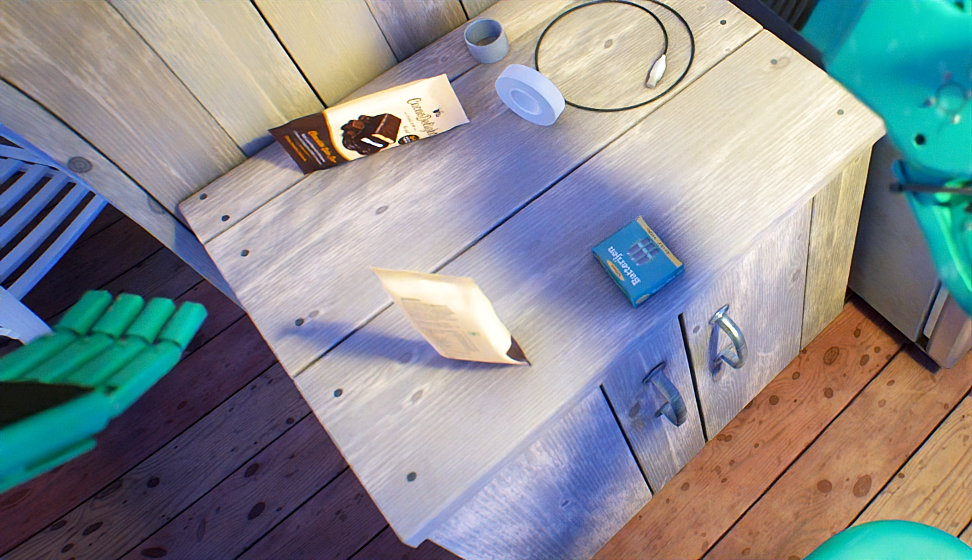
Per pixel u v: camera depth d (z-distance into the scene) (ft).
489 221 2.707
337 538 3.923
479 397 2.381
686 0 3.242
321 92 2.964
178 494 4.057
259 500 4.028
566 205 2.732
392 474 2.269
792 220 2.890
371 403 2.382
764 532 3.879
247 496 4.040
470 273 2.604
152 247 4.849
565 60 3.087
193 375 4.399
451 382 2.409
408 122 2.785
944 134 1.349
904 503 3.929
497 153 2.859
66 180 4.680
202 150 2.757
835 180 2.963
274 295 2.584
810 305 3.742
